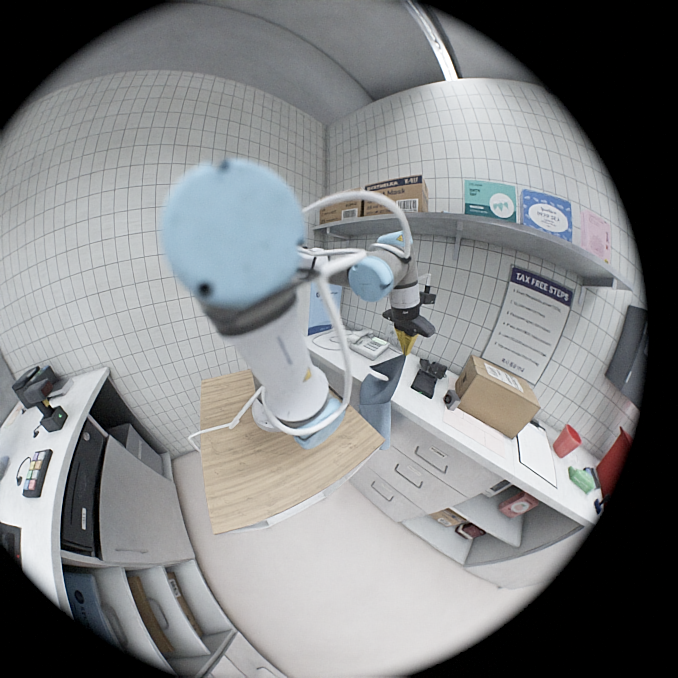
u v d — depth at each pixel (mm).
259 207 53
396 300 249
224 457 259
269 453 280
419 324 235
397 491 417
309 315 786
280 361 118
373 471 531
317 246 935
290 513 529
